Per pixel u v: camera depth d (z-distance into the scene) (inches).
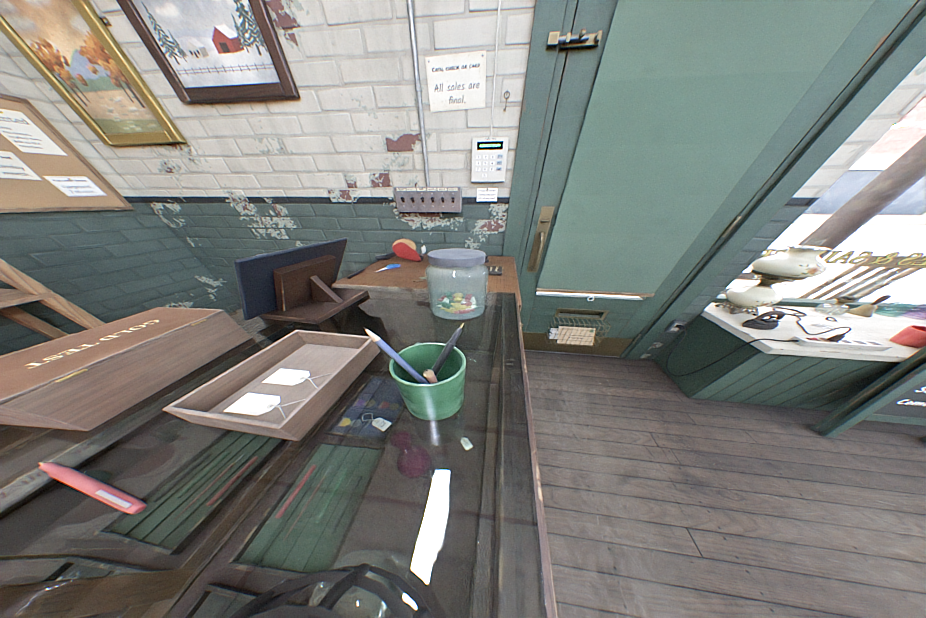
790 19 23.46
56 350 9.70
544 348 65.74
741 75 26.37
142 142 38.94
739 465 38.25
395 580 5.02
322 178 40.42
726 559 28.21
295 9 27.26
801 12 23.10
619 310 52.88
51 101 37.20
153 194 46.63
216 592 15.74
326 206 43.95
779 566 27.68
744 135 29.80
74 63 32.99
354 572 4.54
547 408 48.62
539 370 59.49
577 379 56.54
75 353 9.51
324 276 19.18
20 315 35.92
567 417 46.62
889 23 23.14
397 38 27.89
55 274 39.30
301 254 15.83
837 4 22.56
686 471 37.37
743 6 23.26
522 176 35.92
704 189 34.36
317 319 16.60
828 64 25.34
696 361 50.36
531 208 39.64
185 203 47.27
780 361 39.75
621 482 35.88
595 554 28.57
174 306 54.55
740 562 27.97
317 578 4.42
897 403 37.24
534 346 65.65
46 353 9.51
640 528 30.85
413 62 28.42
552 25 25.40
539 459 39.03
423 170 37.67
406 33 27.53
